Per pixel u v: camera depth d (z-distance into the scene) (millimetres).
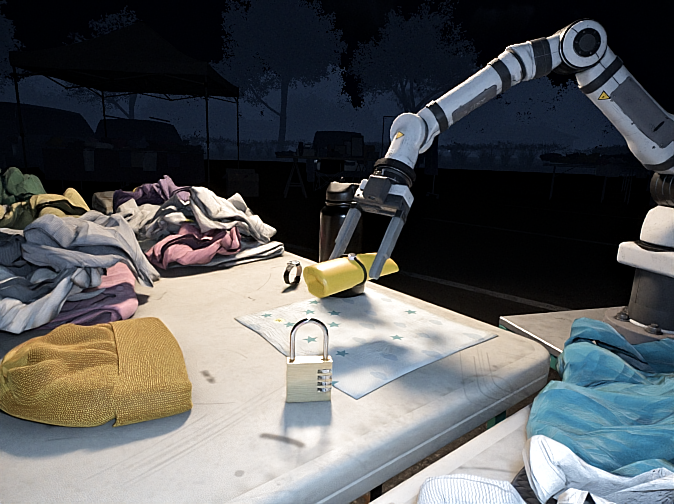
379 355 619
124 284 838
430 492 278
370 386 535
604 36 673
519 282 3247
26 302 645
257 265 1075
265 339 660
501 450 430
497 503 255
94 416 433
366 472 427
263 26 31426
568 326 897
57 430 438
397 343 660
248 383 535
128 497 358
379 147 30704
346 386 533
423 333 700
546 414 385
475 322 757
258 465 398
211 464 397
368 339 670
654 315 767
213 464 397
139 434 435
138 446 418
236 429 447
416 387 539
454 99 703
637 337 760
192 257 973
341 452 419
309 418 470
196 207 1104
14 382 442
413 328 719
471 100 703
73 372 476
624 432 348
